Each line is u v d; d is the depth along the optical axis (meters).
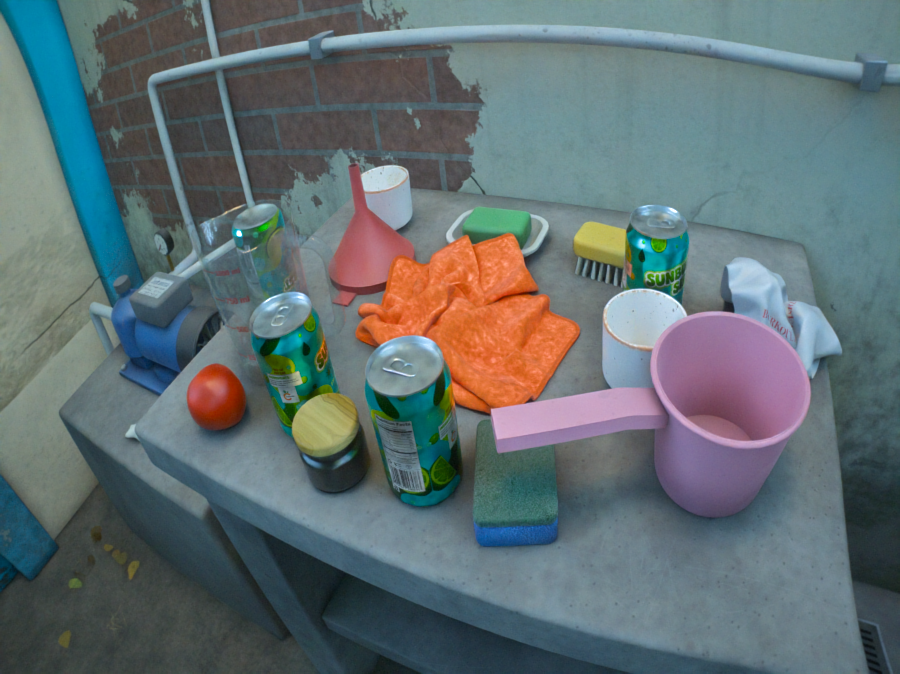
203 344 0.968
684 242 0.491
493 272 0.672
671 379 0.439
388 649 0.739
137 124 1.149
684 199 0.717
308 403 0.469
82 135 1.206
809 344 0.449
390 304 0.640
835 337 0.461
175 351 0.938
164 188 1.225
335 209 1.015
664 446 0.392
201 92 1.005
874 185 0.560
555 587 0.374
